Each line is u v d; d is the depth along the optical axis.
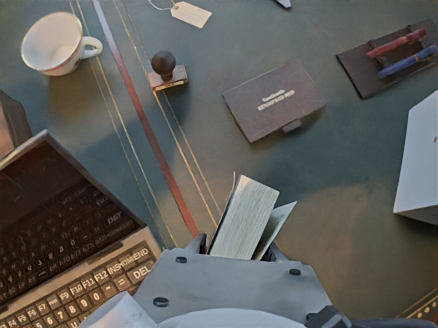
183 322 0.091
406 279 0.428
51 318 0.396
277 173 0.456
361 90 0.475
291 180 0.455
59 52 0.481
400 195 0.437
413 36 0.475
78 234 0.348
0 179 0.228
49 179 0.259
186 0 0.509
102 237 0.380
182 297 0.141
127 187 0.451
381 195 0.451
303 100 0.460
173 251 0.199
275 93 0.462
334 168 0.458
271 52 0.491
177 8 0.504
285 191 0.452
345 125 0.470
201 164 0.458
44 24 0.444
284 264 0.196
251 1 0.509
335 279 0.429
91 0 0.510
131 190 0.450
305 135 0.467
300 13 0.506
